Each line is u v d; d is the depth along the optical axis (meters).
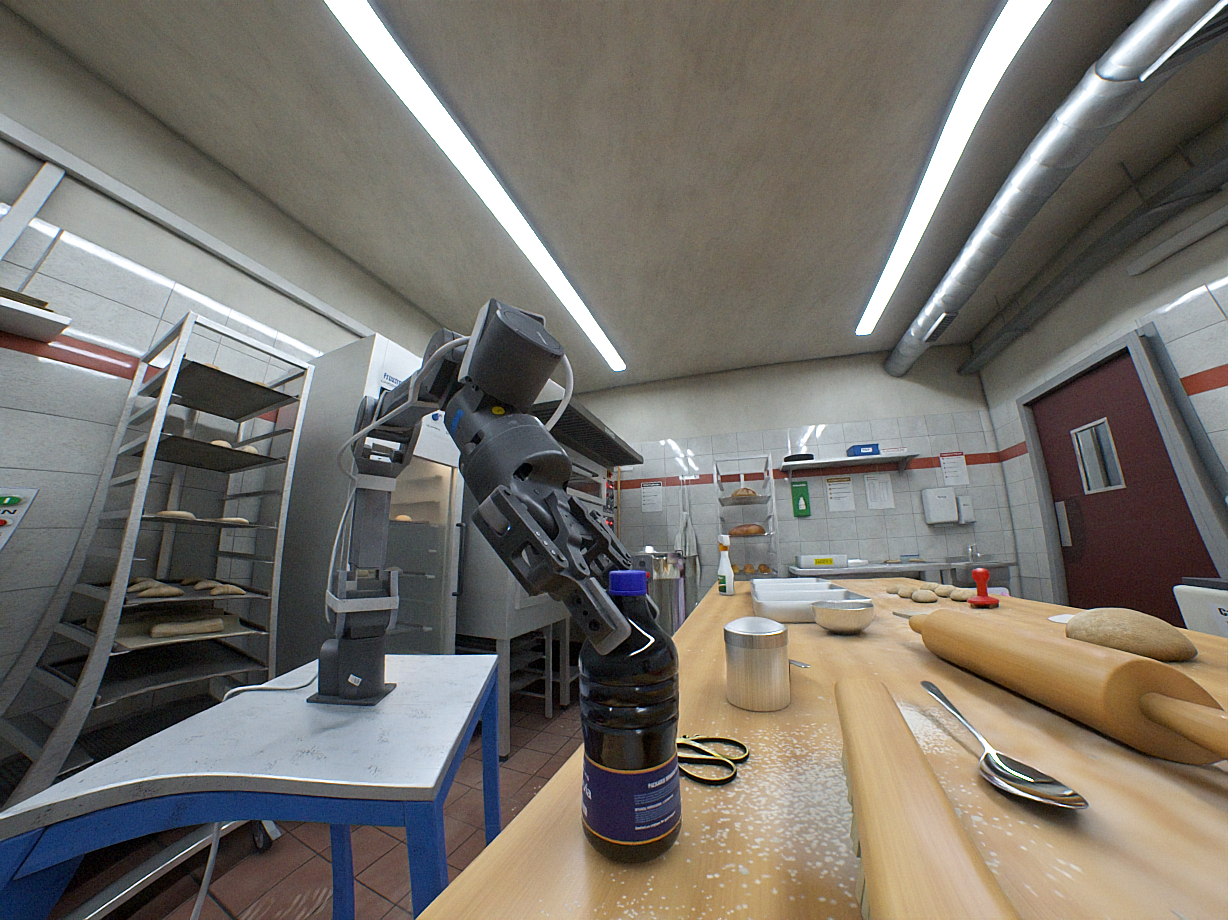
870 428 3.166
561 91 1.243
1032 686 0.273
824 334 3.022
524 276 2.334
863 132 1.356
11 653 0.824
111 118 1.024
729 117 1.354
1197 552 1.289
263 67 0.987
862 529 3.031
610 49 1.093
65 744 0.614
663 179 1.669
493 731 0.640
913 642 0.555
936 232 1.858
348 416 1.381
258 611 1.380
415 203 1.708
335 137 1.279
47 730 0.744
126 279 1.021
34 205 0.891
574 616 0.189
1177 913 0.123
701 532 3.474
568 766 0.267
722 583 1.292
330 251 1.893
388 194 1.629
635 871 0.163
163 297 1.121
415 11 0.907
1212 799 0.170
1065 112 1.022
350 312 2.046
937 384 3.042
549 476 0.260
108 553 0.800
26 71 0.938
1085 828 0.151
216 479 1.339
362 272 2.119
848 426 3.232
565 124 1.384
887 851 0.098
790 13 0.952
